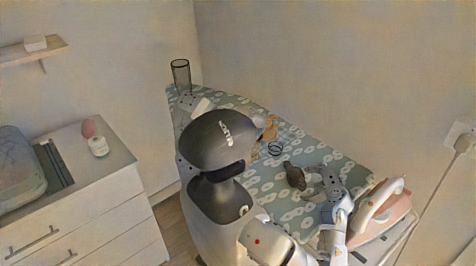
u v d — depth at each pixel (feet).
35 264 3.596
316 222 2.754
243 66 4.553
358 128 3.352
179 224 6.158
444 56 2.370
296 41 3.506
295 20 3.381
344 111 3.402
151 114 5.408
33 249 3.478
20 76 3.820
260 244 1.771
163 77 5.199
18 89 3.875
